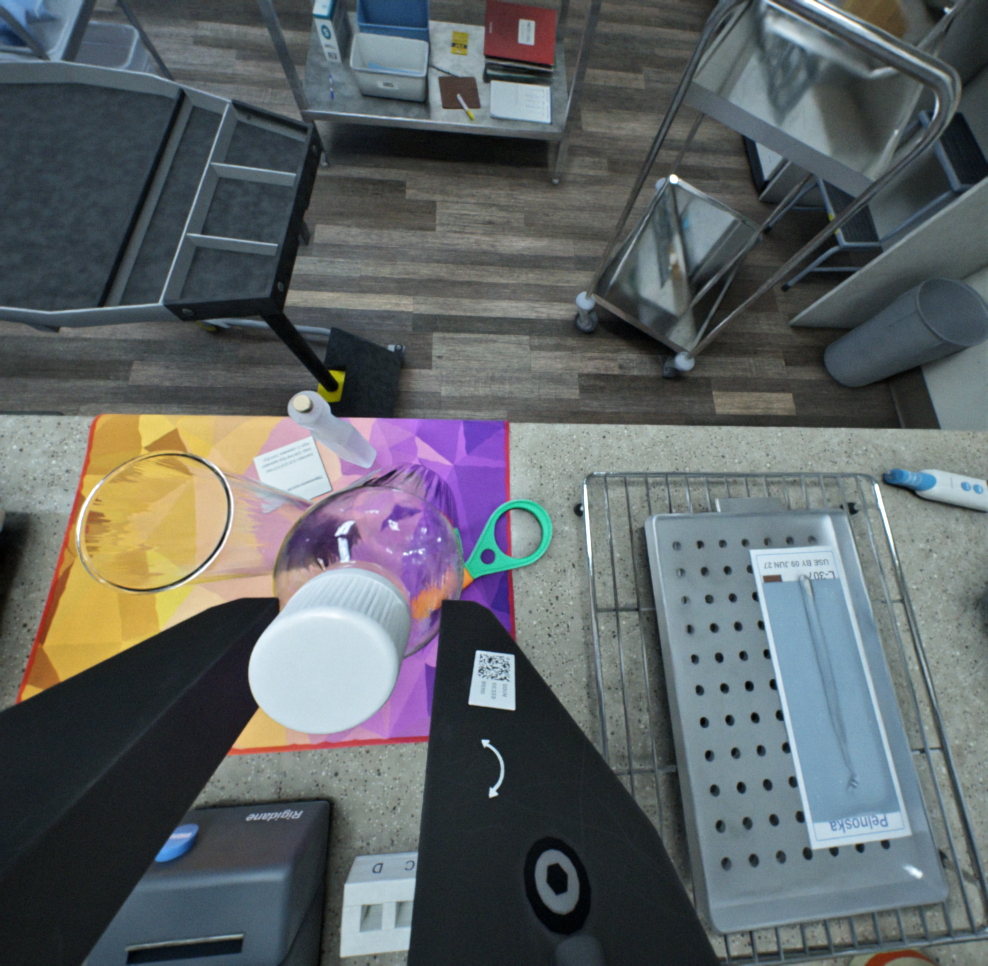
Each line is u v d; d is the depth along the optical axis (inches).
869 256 61.67
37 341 48.40
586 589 11.71
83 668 10.01
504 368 53.35
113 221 21.60
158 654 2.65
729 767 9.62
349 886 8.73
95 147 22.72
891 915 10.28
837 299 53.55
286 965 7.31
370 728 10.25
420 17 56.18
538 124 54.82
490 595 11.38
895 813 9.64
